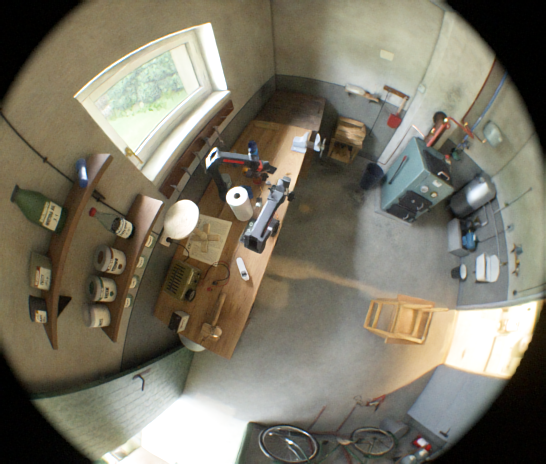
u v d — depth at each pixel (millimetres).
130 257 546
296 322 1624
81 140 290
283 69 1478
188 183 1024
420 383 939
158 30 264
